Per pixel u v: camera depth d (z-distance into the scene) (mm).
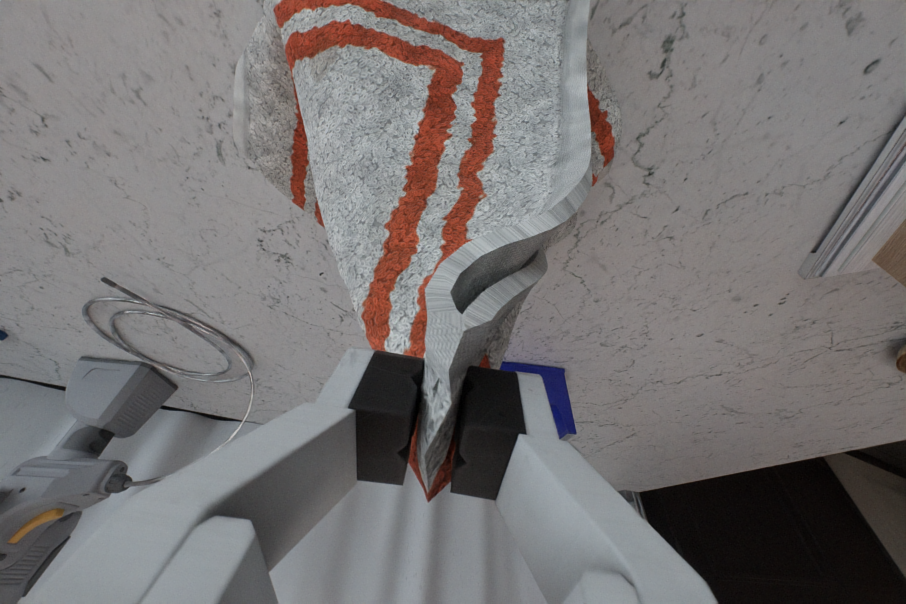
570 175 91
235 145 206
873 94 175
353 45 119
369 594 540
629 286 292
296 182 207
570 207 70
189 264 288
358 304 94
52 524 369
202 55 171
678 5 150
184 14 158
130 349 395
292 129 187
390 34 123
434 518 649
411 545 611
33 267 297
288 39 130
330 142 120
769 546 1366
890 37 157
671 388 438
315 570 518
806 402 457
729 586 1118
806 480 1925
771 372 398
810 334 337
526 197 95
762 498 1557
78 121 198
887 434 538
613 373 412
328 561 533
